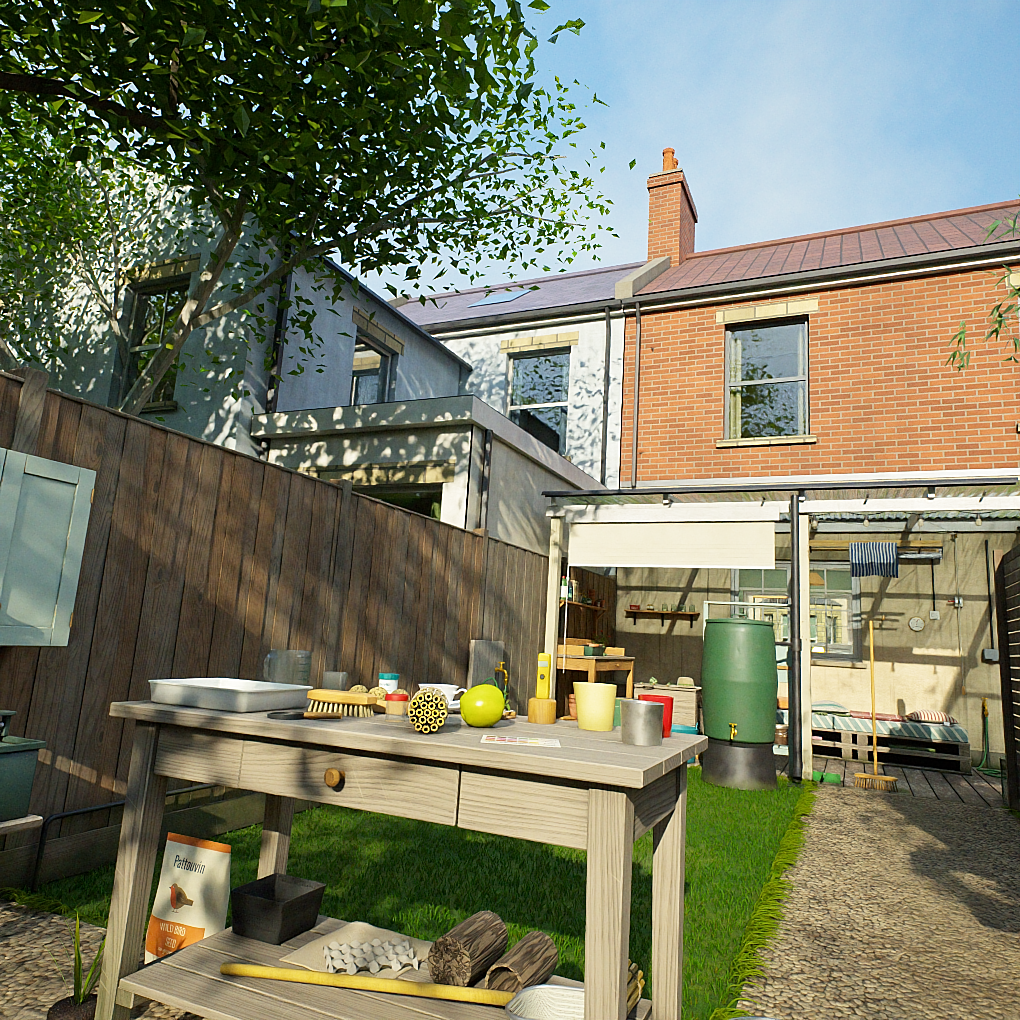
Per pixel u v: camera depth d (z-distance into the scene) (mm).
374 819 3948
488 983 1582
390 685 1959
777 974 2345
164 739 1687
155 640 3201
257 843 3373
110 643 3010
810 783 5800
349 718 1647
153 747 1687
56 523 2535
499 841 3613
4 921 2417
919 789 5976
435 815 1379
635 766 1222
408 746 1375
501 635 6343
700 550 6598
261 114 4544
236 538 3628
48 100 4483
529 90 5254
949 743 7028
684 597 9070
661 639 9088
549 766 1259
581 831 1269
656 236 12322
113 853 3009
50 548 2515
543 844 3658
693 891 3094
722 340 9482
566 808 1286
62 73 4488
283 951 1772
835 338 8918
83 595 2916
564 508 7194
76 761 2874
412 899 2787
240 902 1849
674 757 1406
